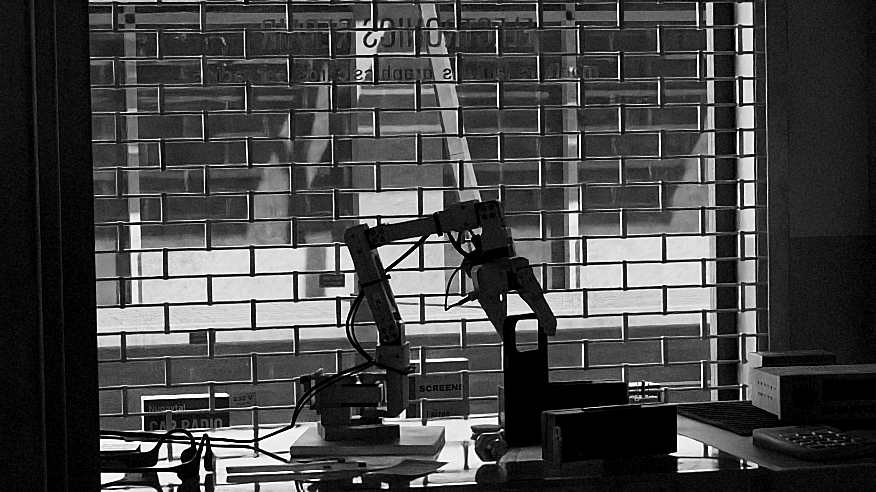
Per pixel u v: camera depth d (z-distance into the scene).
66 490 0.590
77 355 0.632
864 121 5.575
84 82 0.629
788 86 5.525
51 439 0.588
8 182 0.570
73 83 0.629
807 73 5.535
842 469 2.475
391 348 2.672
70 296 0.631
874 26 5.521
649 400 2.686
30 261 0.572
